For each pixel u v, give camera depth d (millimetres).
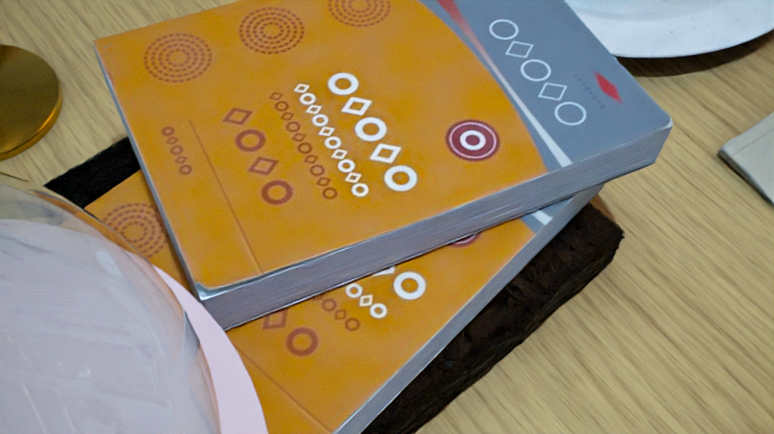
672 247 454
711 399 408
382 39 412
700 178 481
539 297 401
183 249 339
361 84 395
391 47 410
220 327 348
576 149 377
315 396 338
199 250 339
